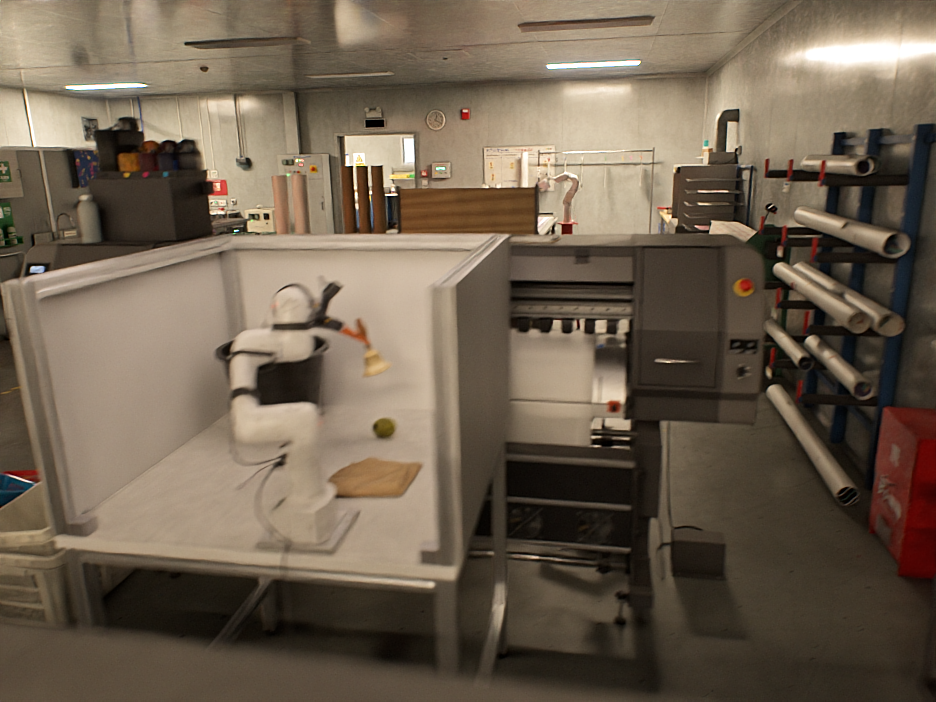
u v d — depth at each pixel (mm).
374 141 17730
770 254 5146
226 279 2263
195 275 2102
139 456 1860
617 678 2344
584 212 11448
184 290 2047
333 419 2237
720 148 8076
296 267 2254
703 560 2893
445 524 1401
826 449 3870
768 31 6548
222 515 1643
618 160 11141
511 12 5857
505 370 2098
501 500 2290
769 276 5308
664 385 2399
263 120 12078
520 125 11289
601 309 2699
